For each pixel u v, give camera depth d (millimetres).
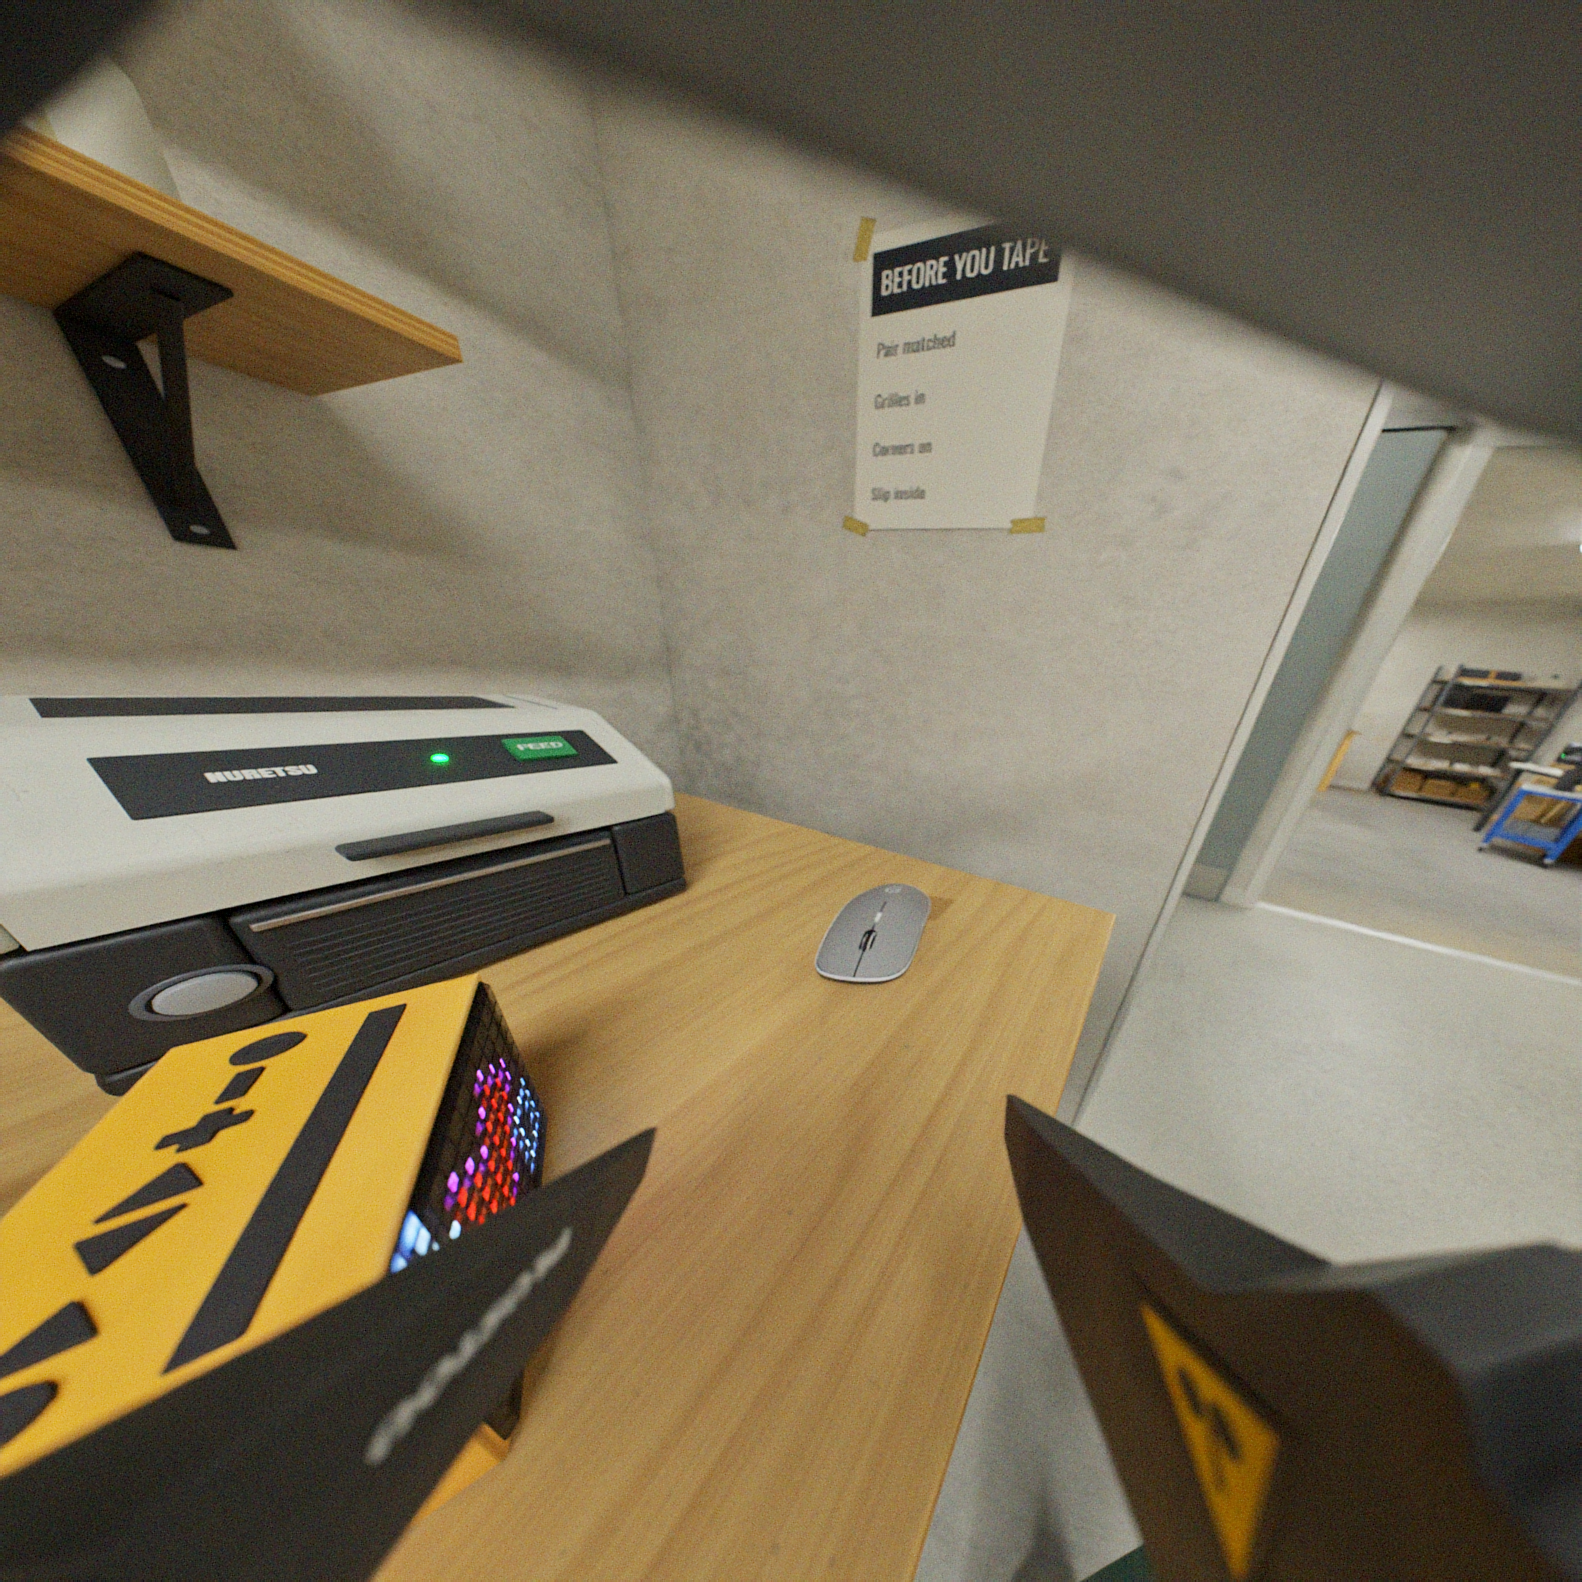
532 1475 95
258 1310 66
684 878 307
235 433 336
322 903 173
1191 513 368
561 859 238
